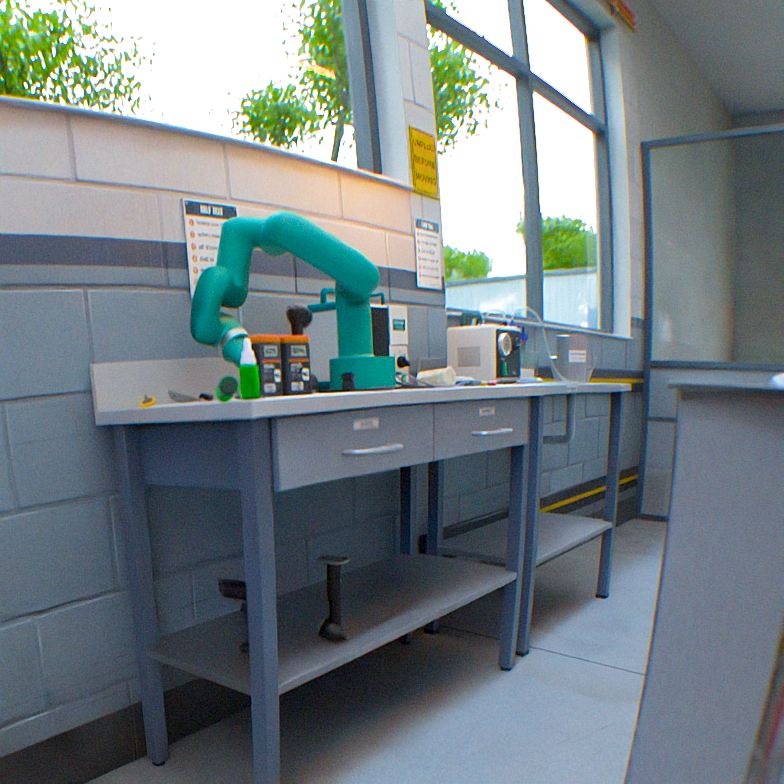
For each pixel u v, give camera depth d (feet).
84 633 5.206
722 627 2.142
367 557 7.172
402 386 4.750
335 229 5.850
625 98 9.594
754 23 9.903
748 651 1.910
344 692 6.650
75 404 4.716
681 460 2.602
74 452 4.802
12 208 4.074
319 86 27.784
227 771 5.505
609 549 8.208
